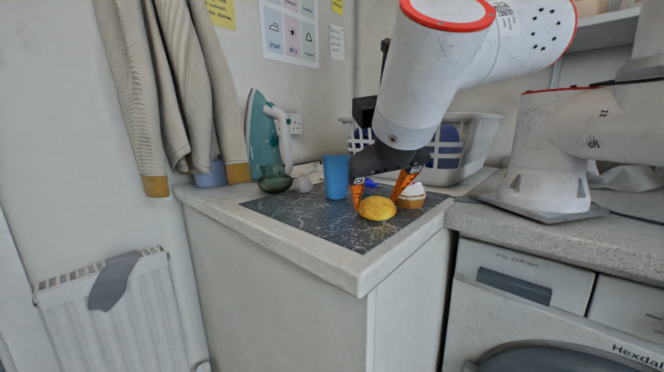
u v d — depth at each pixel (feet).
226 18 2.650
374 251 1.163
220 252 2.120
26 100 1.757
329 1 3.671
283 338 1.658
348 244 1.212
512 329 1.741
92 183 2.079
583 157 1.364
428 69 0.704
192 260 2.745
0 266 1.760
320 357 1.401
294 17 3.266
